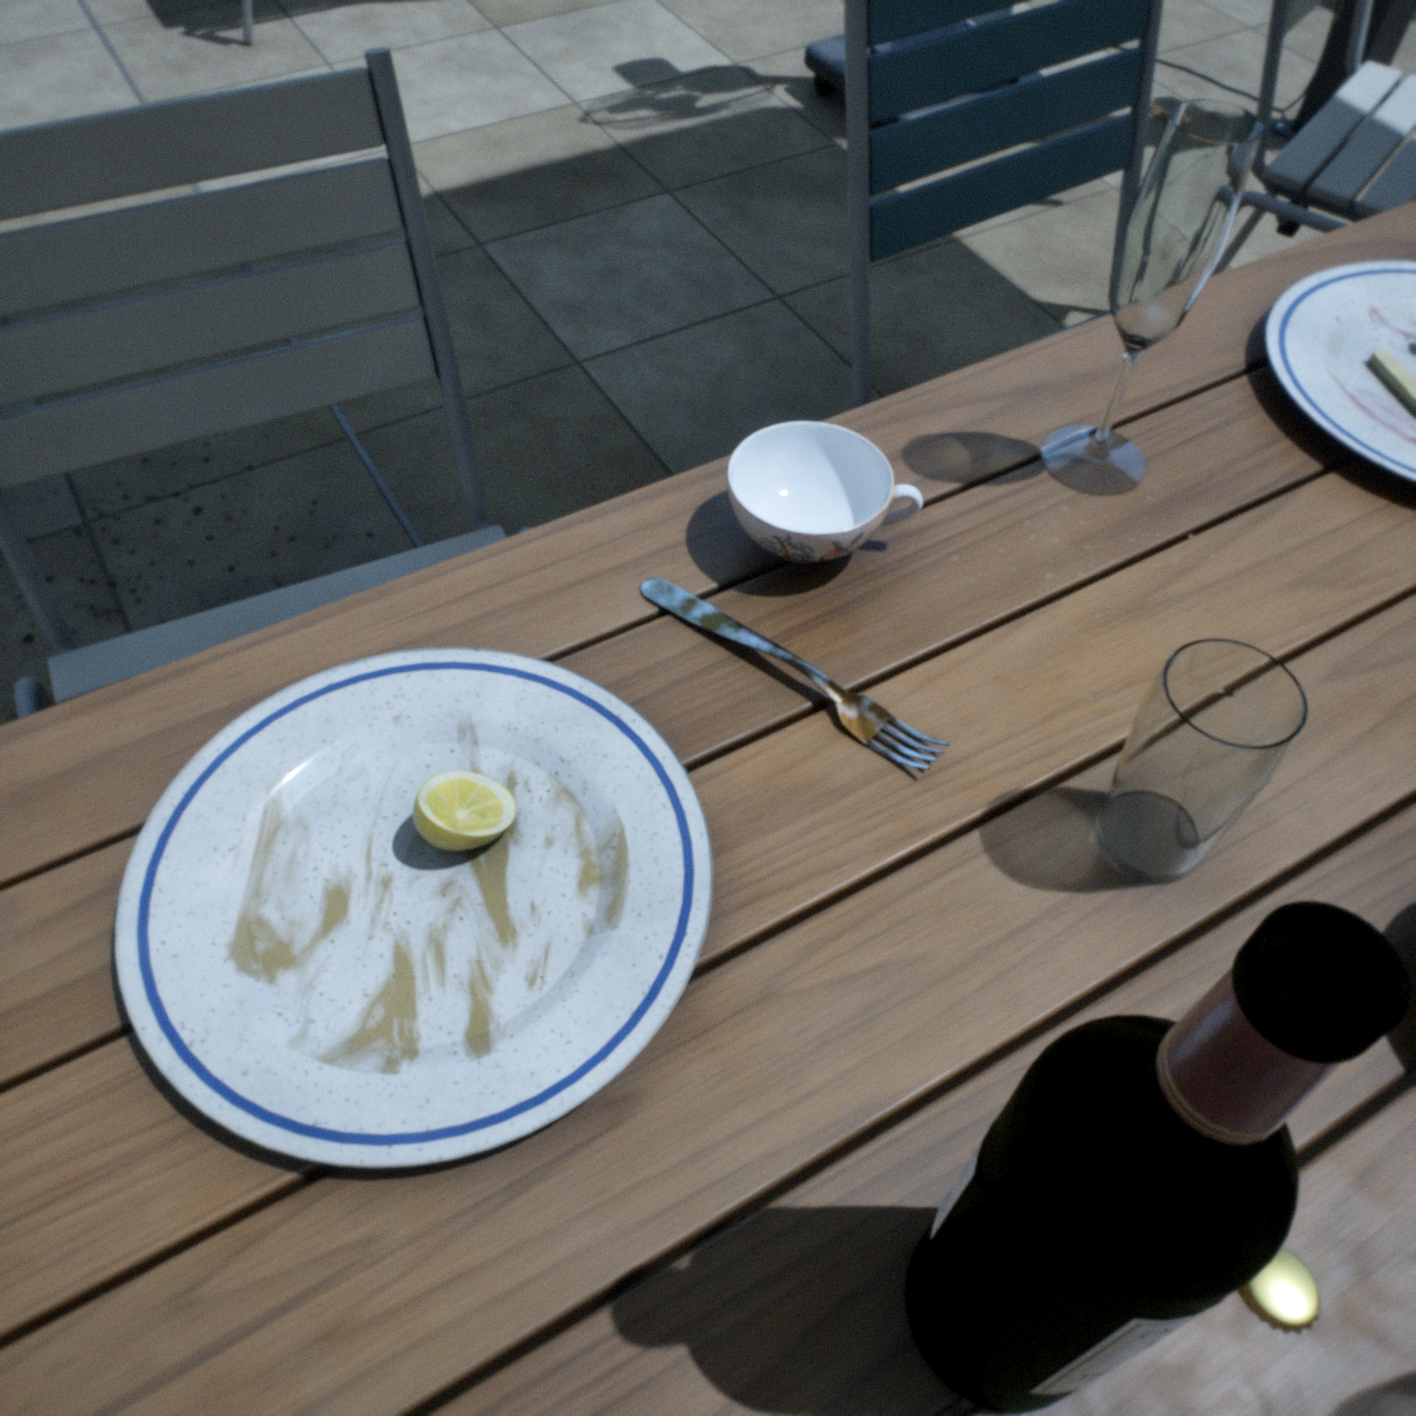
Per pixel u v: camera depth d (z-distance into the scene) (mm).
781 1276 477
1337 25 2428
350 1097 500
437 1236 482
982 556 726
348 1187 492
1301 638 693
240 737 608
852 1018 544
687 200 2362
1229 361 852
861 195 1142
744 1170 501
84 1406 443
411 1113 497
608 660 667
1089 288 2219
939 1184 500
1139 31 1231
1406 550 740
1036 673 671
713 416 1964
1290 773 634
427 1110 498
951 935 570
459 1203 490
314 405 1030
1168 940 573
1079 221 2359
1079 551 731
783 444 726
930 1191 498
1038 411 811
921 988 554
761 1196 500
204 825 578
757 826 604
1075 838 606
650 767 605
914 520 743
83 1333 457
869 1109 519
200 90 2571
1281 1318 467
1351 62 1815
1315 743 647
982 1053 536
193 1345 456
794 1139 510
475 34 2769
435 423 1932
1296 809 620
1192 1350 465
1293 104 2628
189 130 879
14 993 539
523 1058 513
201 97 873
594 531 729
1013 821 611
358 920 560
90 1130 503
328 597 1092
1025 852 600
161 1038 511
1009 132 1205
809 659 672
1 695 1575
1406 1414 454
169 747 623
